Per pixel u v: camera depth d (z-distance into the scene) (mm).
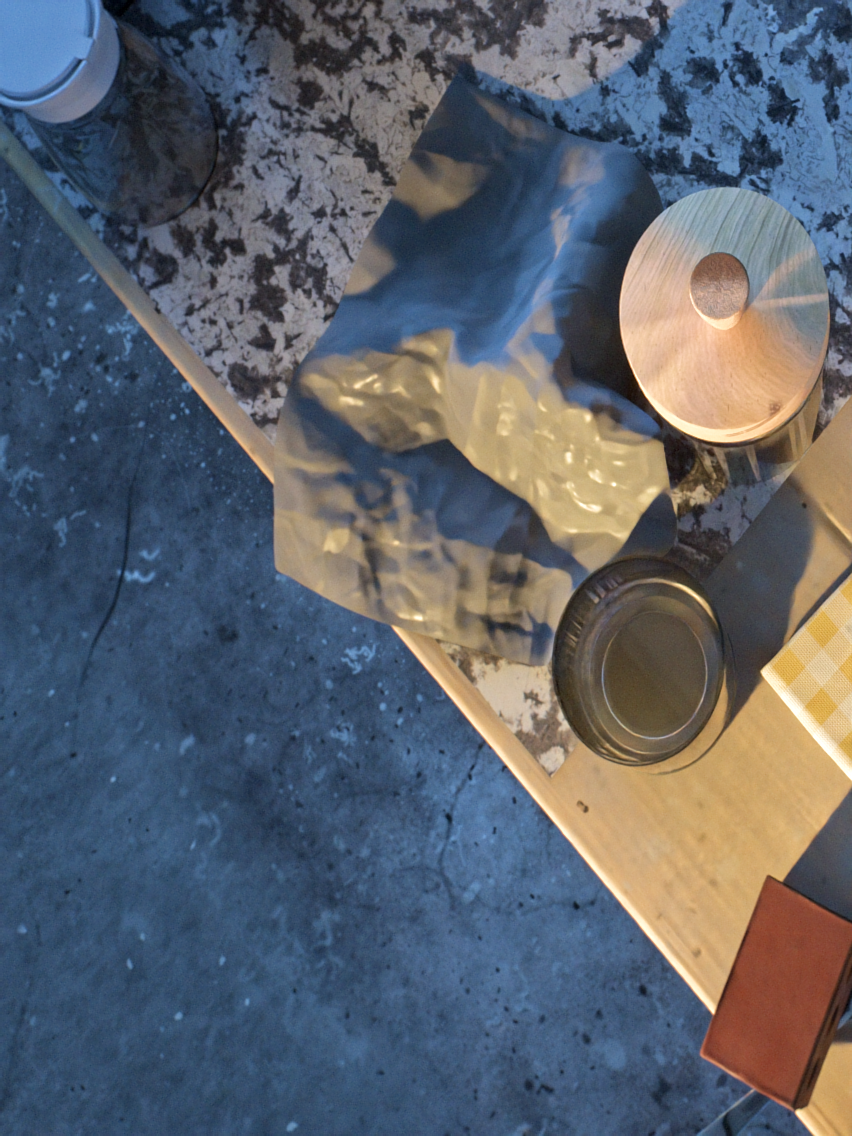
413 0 920
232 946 1635
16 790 1671
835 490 858
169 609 1706
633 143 899
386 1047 1611
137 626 1703
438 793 1660
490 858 1645
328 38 917
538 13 917
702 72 907
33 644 1702
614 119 903
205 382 879
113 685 1691
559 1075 1601
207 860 1653
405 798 1660
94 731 1682
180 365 881
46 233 1793
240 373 878
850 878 818
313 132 905
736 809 826
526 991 1618
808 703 828
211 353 880
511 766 834
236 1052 1614
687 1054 1602
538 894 1636
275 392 875
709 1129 792
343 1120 1598
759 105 902
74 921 1643
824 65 906
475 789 1660
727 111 902
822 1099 797
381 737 1673
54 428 1748
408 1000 1619
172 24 920
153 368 1759
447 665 844
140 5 923
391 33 916
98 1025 1622
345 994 1623
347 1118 1598
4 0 784
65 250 1789
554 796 829
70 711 1687
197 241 894
